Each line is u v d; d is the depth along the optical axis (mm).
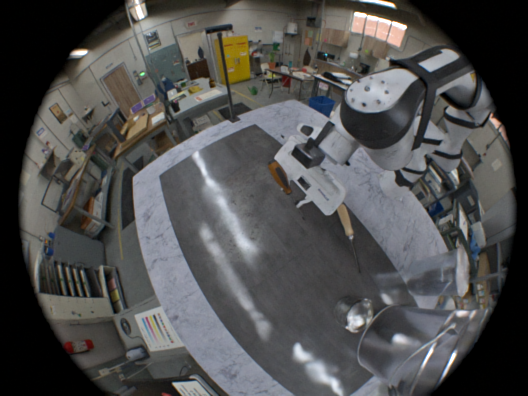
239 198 521
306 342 300
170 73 2076
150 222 477
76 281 418
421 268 300
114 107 1818
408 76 58
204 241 450
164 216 490
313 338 305
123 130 820
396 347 143
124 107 2094
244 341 306
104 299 644
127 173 1841
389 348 159
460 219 492
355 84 104
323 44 2399
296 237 456
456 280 129
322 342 295
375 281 372
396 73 67
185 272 400
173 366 667
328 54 2350
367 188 542
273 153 622
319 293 373
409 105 70
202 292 374
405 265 382
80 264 627
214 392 183
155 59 1604
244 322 336
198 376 214
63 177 636
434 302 268
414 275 320
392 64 71
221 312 348
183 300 356
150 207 508
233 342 303
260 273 407
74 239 657
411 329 149
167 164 618
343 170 583
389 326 223
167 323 414
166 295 357
